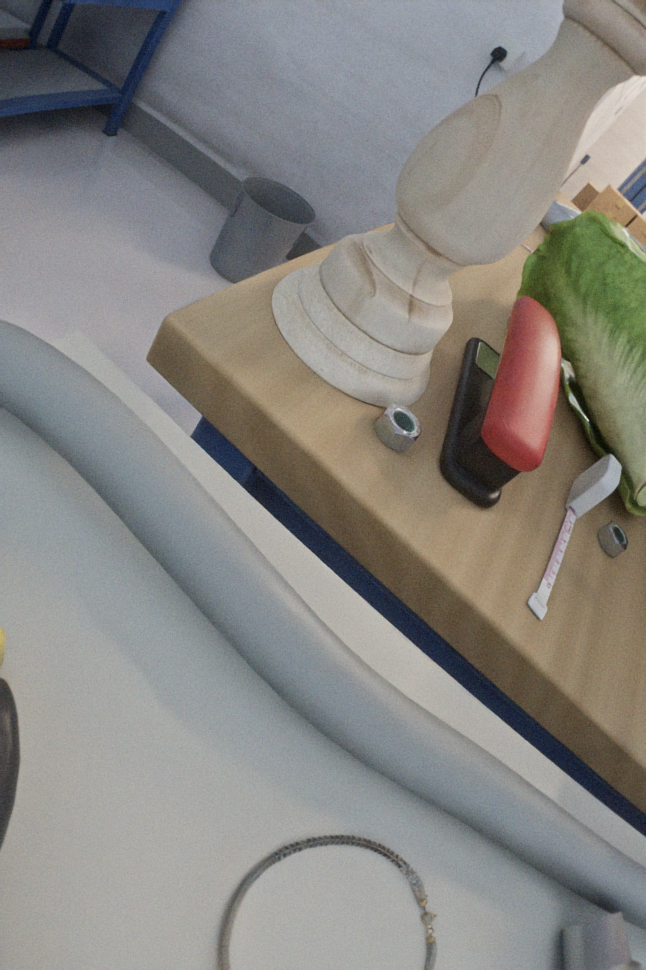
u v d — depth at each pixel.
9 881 0.083
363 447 0.256
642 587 0.333
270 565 0.141
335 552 0.373
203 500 0.138
